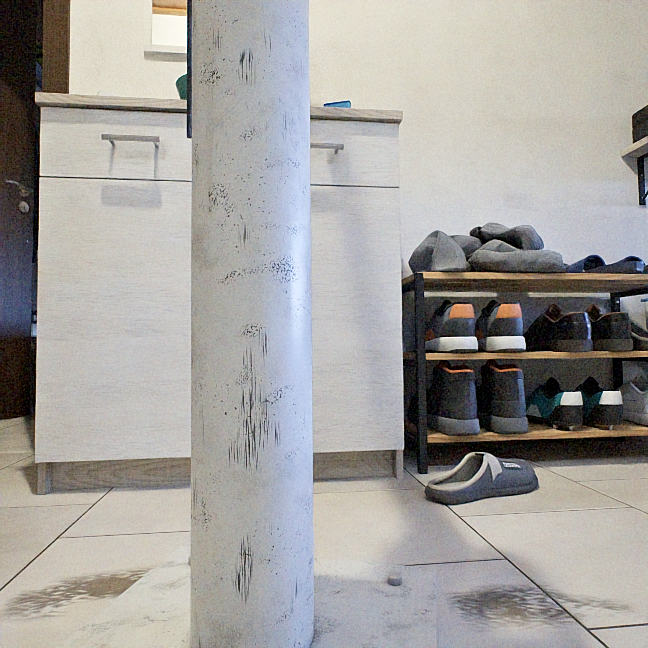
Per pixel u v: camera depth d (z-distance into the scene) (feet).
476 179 4.931
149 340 3.363
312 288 3.516
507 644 1.596
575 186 5.059
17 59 7.123
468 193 4.914
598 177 5.095
